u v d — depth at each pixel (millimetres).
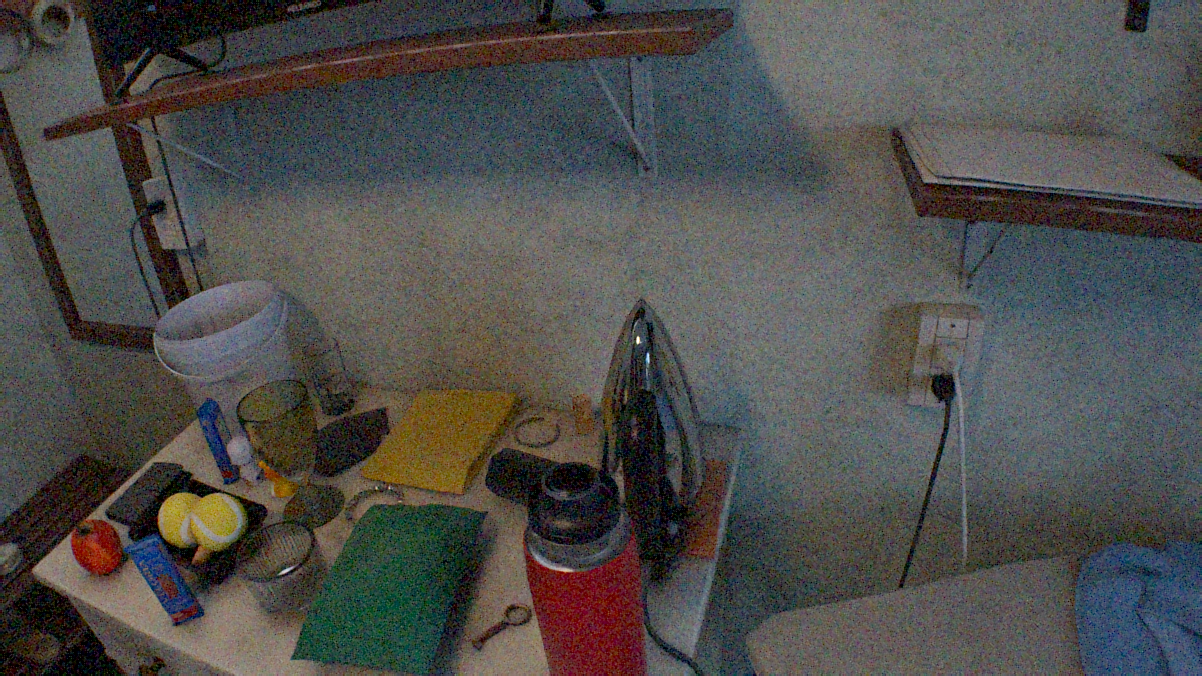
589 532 403
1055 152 524
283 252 978
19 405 1294
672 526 678
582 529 399
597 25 524
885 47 612
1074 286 658
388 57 520
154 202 939
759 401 858
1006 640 580
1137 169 480
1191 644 512
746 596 1041
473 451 853
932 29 587
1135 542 778
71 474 1394
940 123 630
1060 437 748
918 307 733
